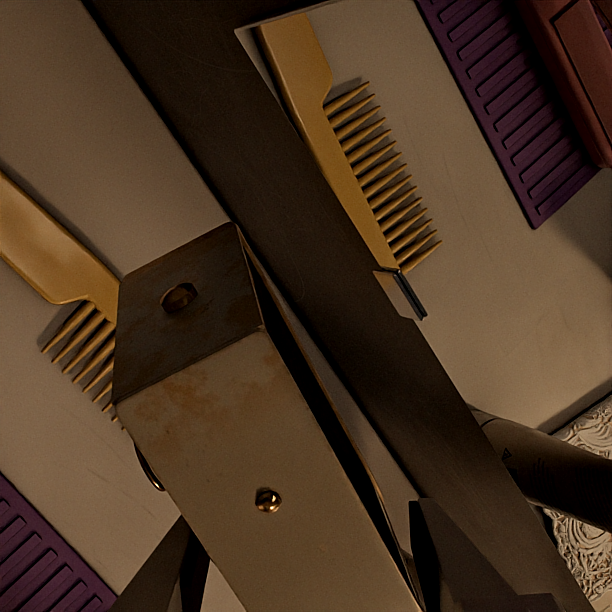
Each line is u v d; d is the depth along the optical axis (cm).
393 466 57.7
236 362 15.9
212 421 16.2
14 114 45.2
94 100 46.8
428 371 44.3
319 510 17.2
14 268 45.5
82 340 48.0
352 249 41.5
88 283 47.1
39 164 46.0
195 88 42.8
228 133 43.4
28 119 45.5
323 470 16.9
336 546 17.5
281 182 42.5
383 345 46.5
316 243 44.2
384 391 51.1
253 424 16.3
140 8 41.5
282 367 16.0
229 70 38.8
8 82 44.9
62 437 48.2
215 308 17.3
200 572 19.6
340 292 46.1
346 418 55.7
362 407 56.2
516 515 48.3
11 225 45.1
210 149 46.6
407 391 48.3
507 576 56.7
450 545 18.4
